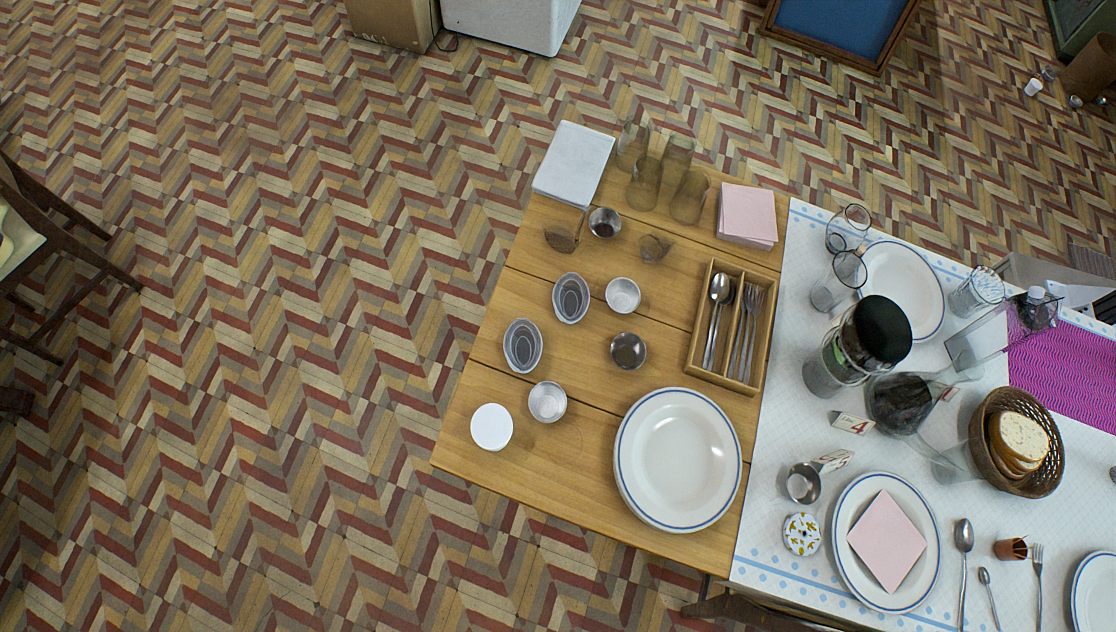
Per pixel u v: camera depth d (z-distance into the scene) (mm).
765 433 990
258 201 2035
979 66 2580
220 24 2447
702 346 1053
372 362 1798
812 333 1076
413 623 1488
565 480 947
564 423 987
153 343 1782
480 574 1553
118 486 1580
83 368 1729
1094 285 1496
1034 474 961
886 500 927
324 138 2169
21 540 1488
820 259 1147
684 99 2329
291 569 1524
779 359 1051
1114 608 862
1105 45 2434
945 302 1096
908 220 2135
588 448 971
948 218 2154
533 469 952
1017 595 877
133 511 1554
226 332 1813
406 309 1879
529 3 2131
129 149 2124
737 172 2181
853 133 2312
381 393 1757
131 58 2347
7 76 2294
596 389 1015
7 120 2179
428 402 1753
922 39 2629
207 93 2260
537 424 984
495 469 949
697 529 874
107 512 1546
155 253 1926
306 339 1818
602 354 1042
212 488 1601
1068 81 2530
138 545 1515
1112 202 2261
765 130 2284
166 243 1946
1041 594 872
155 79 2292
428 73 2331
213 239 1960
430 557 1565
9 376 1699
